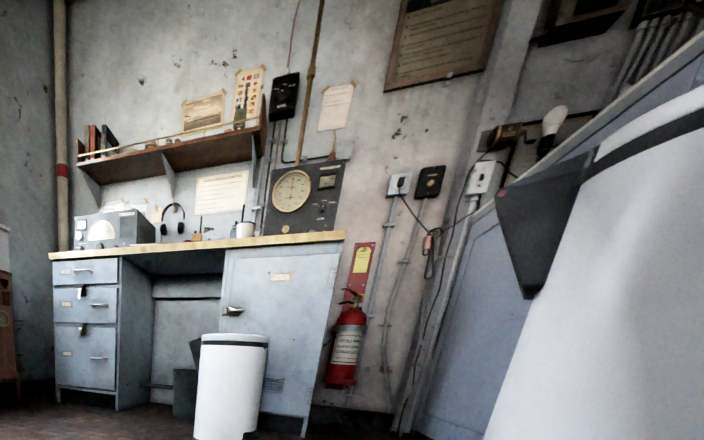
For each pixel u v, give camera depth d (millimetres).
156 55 1764
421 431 1453
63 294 1798
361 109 1481
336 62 1479
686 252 371
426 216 1475
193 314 2005
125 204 2015
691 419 377
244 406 1160
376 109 1461
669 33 1103
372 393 1718
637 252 403
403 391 1590
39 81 1869
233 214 1790
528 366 520
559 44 1218
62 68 1912
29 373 2162
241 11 1574
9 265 1872
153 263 1722
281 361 1424
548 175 501
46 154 2001
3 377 1791
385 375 1661
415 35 1357
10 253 1873
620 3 1092
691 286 369
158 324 2112
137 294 1842
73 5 1876
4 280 1753
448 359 1328
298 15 1494
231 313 1432
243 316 1445
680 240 374
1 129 1699
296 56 1530
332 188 1354
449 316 1375
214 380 1159
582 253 458
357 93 1474
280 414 1490
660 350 389
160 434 1372
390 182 1469
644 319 398
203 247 1434
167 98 1790
